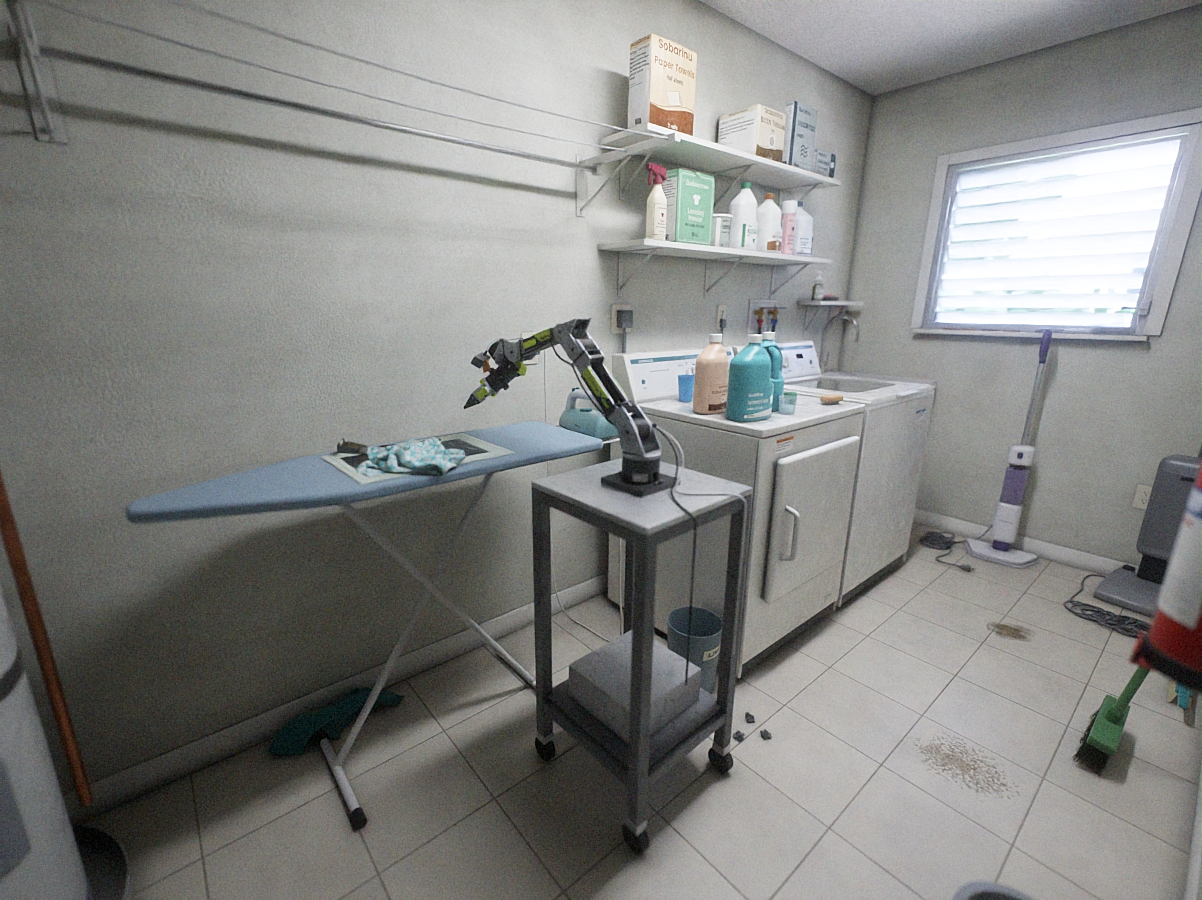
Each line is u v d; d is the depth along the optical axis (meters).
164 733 1.475
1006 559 2.764
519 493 2.075
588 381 1.354
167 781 1.493
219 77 1.275
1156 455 2.484
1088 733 1.608
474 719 1.718
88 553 1.296
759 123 2.198
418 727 1.685
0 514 1.014
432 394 1.768
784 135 2.354
